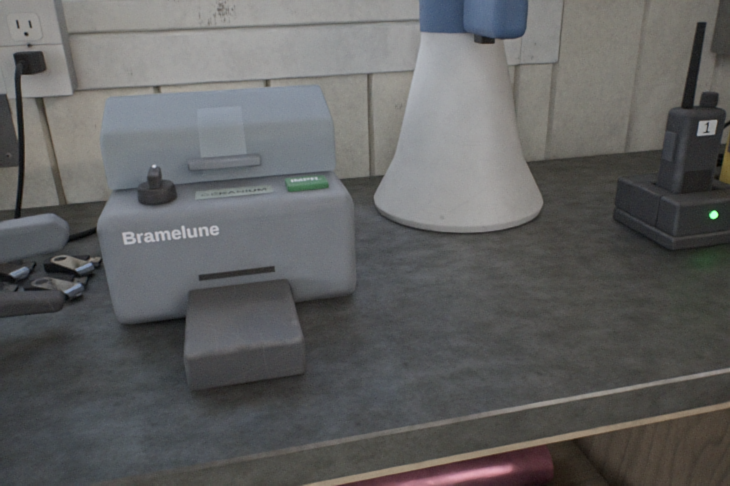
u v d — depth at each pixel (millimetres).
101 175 804
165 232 464
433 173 666
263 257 491
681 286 533
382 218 709
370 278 563
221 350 403
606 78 921
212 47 770
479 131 651
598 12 880
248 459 352
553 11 856
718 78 967
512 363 431
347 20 850
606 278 551
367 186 825
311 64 806
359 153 875
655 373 416
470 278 558
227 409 392
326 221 492
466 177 657
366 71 826
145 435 371
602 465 882
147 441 366
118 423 382
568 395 396
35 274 590
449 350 449
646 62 927
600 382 408
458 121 649
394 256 608
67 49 718
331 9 840
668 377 411
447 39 638
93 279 576
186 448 359
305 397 401
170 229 465
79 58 740
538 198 705
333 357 444
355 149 871
